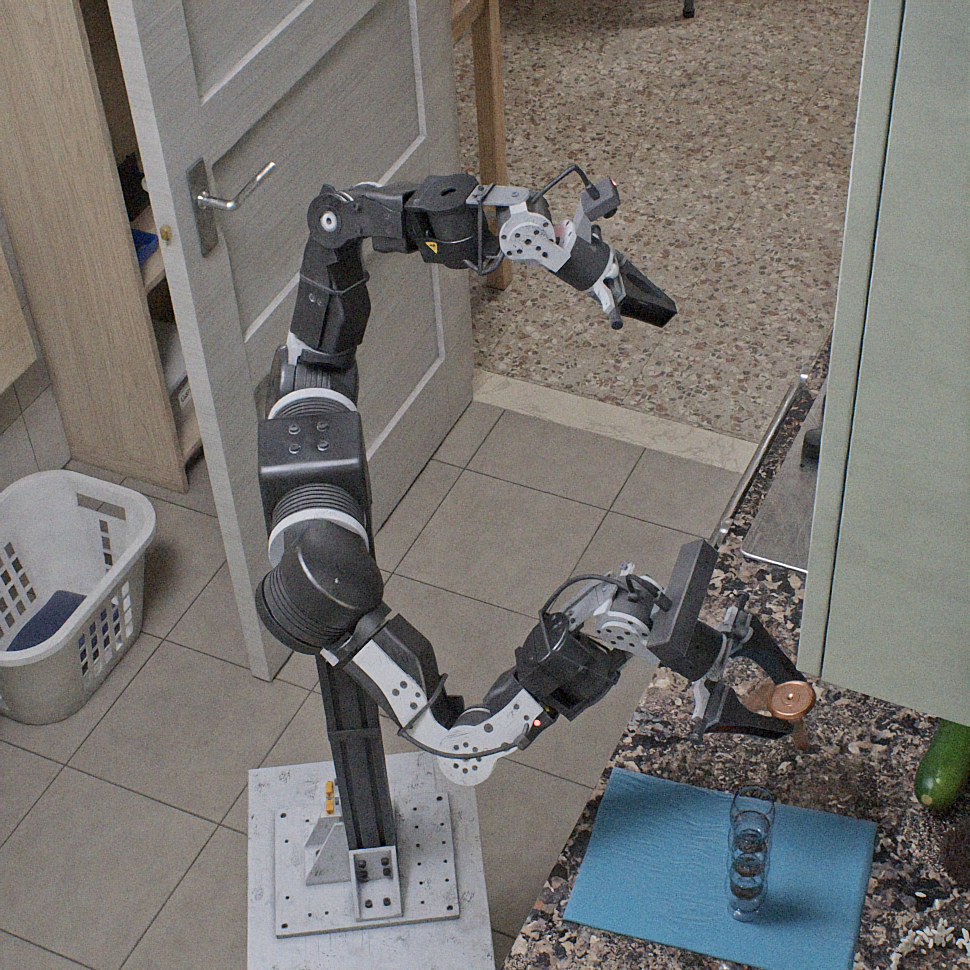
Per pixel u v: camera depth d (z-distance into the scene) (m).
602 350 3.886
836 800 1.896
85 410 3.569
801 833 1.863
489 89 3.698
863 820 1.872
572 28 4.915
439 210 1.792
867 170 1.009
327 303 1.915
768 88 4.640
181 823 3.015
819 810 1.888
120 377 3.447
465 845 2.389
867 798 1.896
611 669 1.735
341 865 2.319
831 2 4.953
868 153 1.002
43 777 3.101
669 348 3.880
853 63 4.711
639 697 3.170
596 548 3.445
